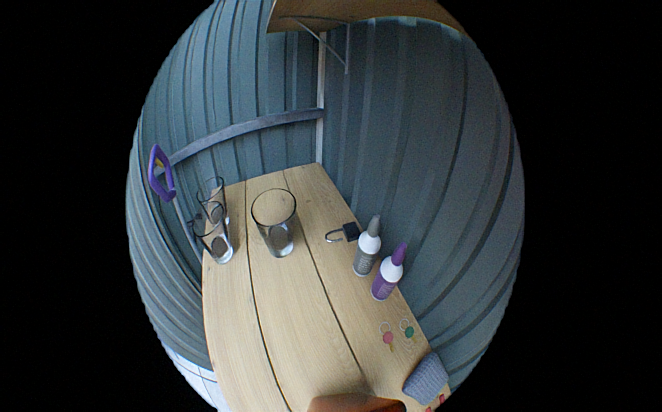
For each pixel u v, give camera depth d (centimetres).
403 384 14.3
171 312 28.8
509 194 6.7
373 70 28.4
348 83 38.3
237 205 44.7
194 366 41.8
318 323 25.6
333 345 22.7
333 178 58.3
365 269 30.4
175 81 21.4
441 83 14.2
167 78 16.6
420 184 24.0
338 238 39.1
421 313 26.9
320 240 38.4
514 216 5.5
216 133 41.0
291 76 45.9
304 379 17.8
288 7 15.1
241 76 37.4
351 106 38.3
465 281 15.3
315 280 31.6
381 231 39.2
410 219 27.7
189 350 28.3
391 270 23.7
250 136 50.2
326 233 38.5
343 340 23.4
